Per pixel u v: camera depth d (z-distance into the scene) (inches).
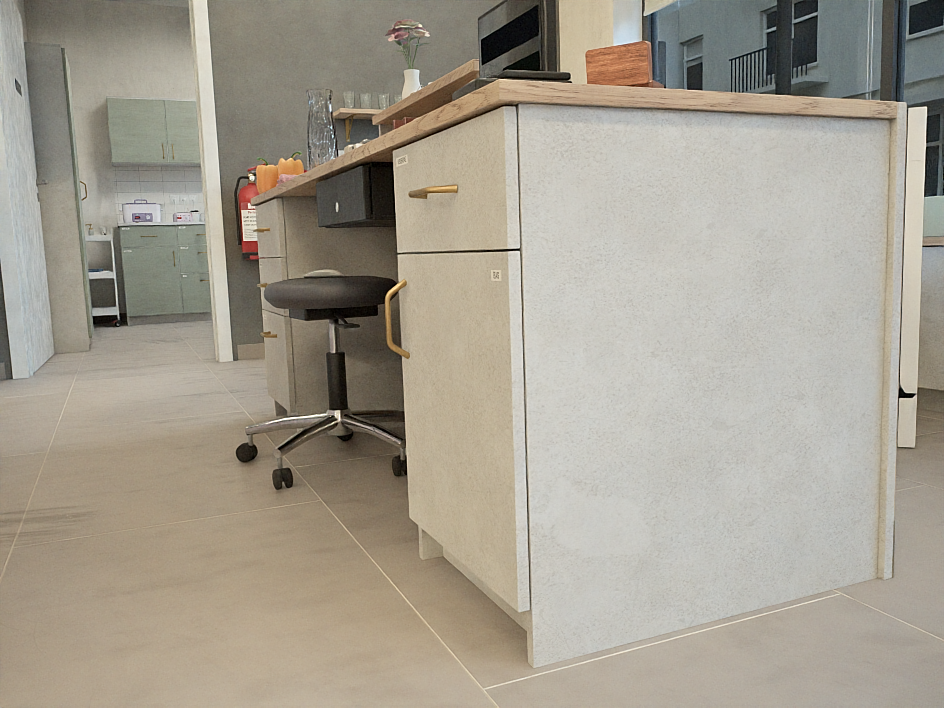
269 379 110.52
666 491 45.20
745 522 47.75
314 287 78.29
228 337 174.78
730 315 45.74
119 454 93.83
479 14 190.62
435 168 47.82
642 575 45.12
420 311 52.27
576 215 41.14
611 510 43.84
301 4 174.32
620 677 41.69
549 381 41.49
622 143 41.79
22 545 64.42
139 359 184.45
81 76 287.63
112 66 291.21
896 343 50.61
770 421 47.73
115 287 278.41
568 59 196.64
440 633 47.16
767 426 47.68
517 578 42.01
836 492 50.49
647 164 42.52
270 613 50.58
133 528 67.61
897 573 53.36
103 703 40.90
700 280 44.66
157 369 166.37
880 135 48.92
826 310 48.61
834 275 48.58
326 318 81.96
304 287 78.45
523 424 41.21
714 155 44.18
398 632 47.47
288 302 79.38
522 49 71.60
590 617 44.00
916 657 42.66
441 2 186.65
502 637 46.42
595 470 43.17
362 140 168.58
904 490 70.69
